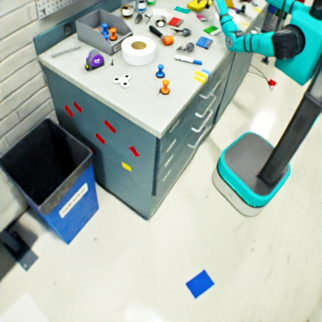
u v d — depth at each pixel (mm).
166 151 1121
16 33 1005
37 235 1422
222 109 2059
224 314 1221
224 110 2324
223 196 1745
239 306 1252
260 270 1401
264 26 2910
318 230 1585
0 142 1152
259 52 1059
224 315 1217
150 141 1014
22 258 1301
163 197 1580
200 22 1499
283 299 1274
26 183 1326
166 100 1018
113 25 1306
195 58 1234
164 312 1217
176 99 1027
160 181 1257
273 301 1268
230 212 1665
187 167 1884
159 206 1659
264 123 2259
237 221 1623
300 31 946
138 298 1258
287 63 1057
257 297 1287
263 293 1303
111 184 1526
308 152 2069
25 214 1500
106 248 1435
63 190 1092
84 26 1177
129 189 1406
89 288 1262
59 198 1092
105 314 1177
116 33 1322
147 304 1240
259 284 1341
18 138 1258
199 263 1423
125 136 1106
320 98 1061
